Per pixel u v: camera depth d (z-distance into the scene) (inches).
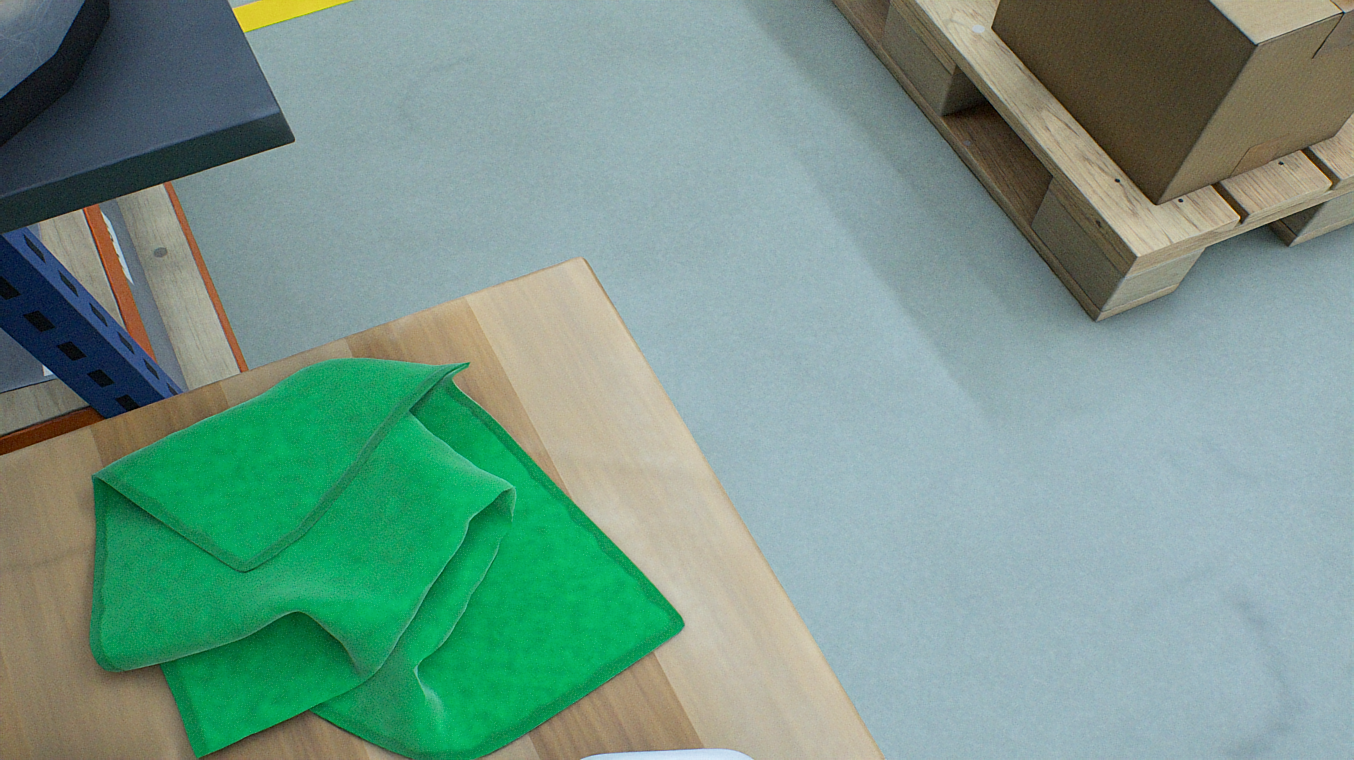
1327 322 51.99
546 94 58.56
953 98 55.43
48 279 25.10
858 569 46.85
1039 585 46.48
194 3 13.52
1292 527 47.52
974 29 52.80
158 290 48.72
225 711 13.43
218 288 53.37
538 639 13.90
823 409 50.21
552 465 15.02
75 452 15.16
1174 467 48.80
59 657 13.91
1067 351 51.43
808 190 55.64
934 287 53.04
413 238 54.56
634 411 15.37
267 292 53.24
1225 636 45.45
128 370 28.92
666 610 14.06
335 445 14.41
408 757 13.34
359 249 54.30
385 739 13.29
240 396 15.52
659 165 56.42
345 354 15.81
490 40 60.29
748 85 58.72
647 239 54.41
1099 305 51.14
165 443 14.61
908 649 45.33
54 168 12.41
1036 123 50.24
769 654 13.85
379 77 59.19
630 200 55.46
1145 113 45.98
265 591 13.28
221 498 14.32
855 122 57.55
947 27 52.87
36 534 14.64
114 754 13.38
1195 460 48.94
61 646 13.97
